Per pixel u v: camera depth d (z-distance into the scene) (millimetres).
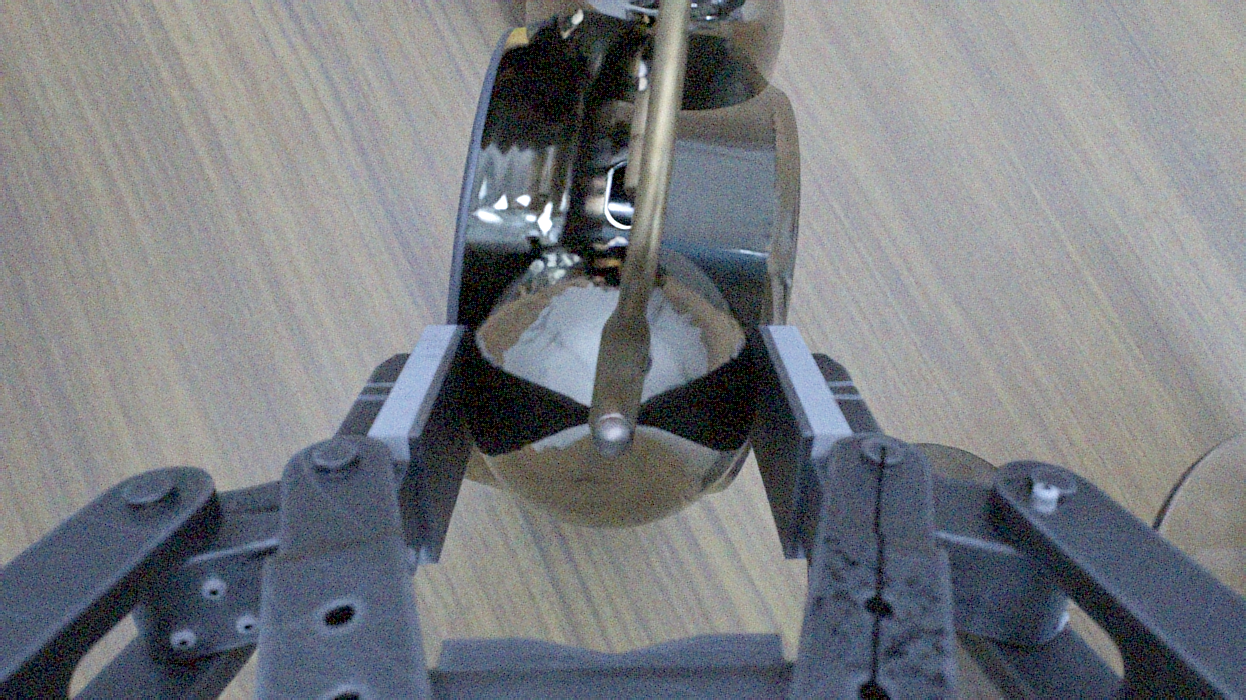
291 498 81
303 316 227
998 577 85
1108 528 79
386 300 231
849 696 54
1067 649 89
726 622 223
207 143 235
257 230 231
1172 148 281
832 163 262
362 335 228
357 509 80
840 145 264
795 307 248
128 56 238
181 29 242
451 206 240
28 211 223
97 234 224
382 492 82
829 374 120
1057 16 288
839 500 83
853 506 82
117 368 217
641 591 222
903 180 264
